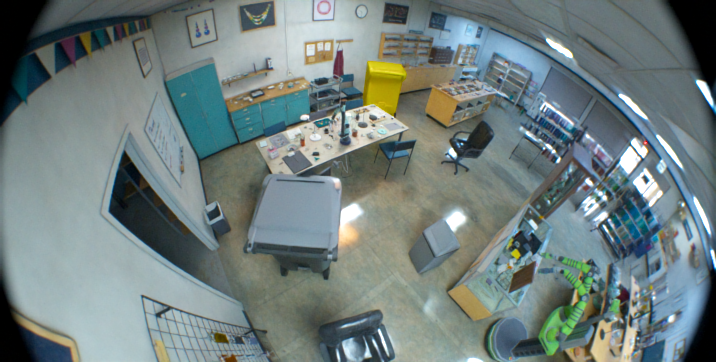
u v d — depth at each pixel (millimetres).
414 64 5536
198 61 2636
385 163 3979
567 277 1226
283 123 3257
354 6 3589
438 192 3633
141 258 769
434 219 3255
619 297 1340
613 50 451
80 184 403
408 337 2129
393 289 2513
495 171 4219
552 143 3667
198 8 1961
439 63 6381
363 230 3032
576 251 2957
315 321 2183
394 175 3797
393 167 3929
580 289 1055
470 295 2066
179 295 996
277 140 3018
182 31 2063
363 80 5393
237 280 2359
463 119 5350
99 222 499
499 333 1902
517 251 1904
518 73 6597
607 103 3887
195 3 1860
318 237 1741
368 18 4004
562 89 5457
